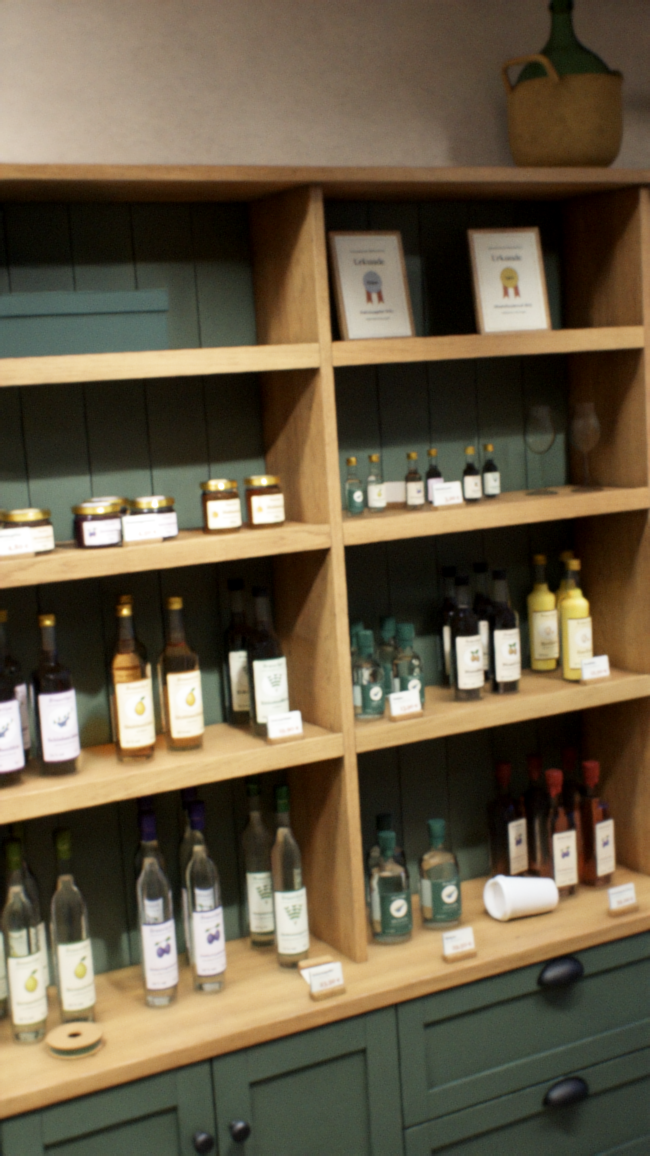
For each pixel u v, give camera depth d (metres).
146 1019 2.436
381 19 2.729
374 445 2.793
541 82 2.676
